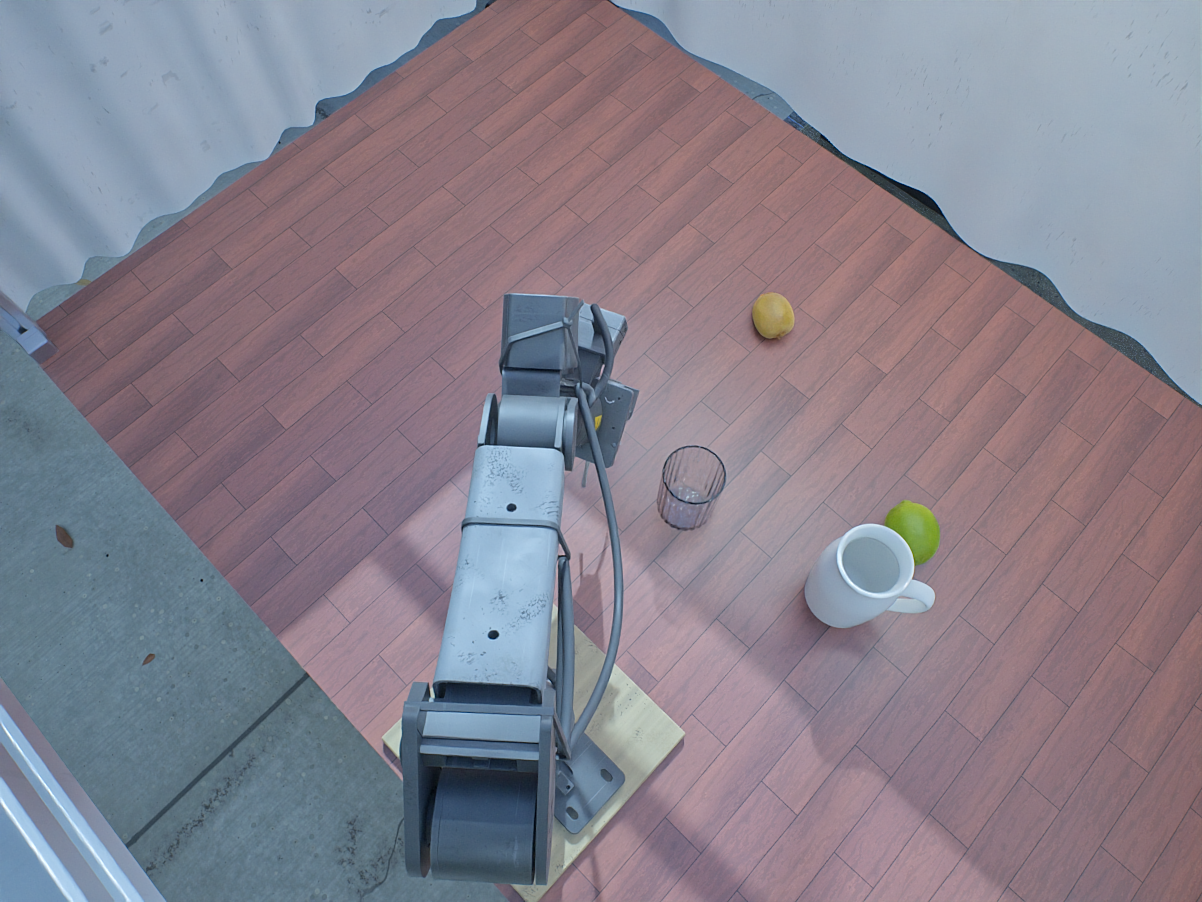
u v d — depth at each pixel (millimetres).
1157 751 865
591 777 832
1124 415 1017
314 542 950
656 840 831
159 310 1069
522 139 1183
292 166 1162
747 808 842
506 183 1152
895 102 1065
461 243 1112
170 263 1098
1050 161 953
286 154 1170
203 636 1773
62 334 1055
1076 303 1066
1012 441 1003
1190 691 889
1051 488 979
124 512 1880
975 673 896
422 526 958
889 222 1129
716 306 1075
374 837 1622
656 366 1041
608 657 625
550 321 643
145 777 1663
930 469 988
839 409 1018
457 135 1185
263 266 1097
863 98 1087
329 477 981
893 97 1061
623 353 1048
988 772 857
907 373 1038
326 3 1087
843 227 1125
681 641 908
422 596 926
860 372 1038
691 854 826
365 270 1095
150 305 1072
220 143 1117
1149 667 899
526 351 647
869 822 838
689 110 1205
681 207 1137
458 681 460
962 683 891
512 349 647
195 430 1004
